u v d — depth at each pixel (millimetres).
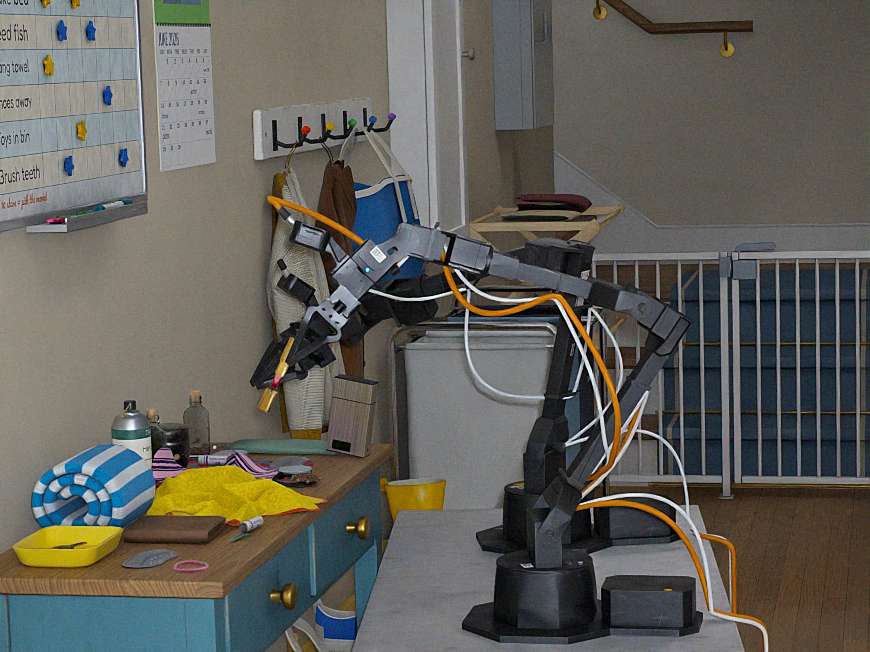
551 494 2764
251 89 3878
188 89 3521
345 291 2636
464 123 5261
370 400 3285
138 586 2571
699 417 7038
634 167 8207
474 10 5962
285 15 4098
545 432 3193
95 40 3089
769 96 8072
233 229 3768
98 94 3100
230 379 3748
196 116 3561
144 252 3318
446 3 5094
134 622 2606
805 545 6050
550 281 2720
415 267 4486
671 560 3109
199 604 2579
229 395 3742
